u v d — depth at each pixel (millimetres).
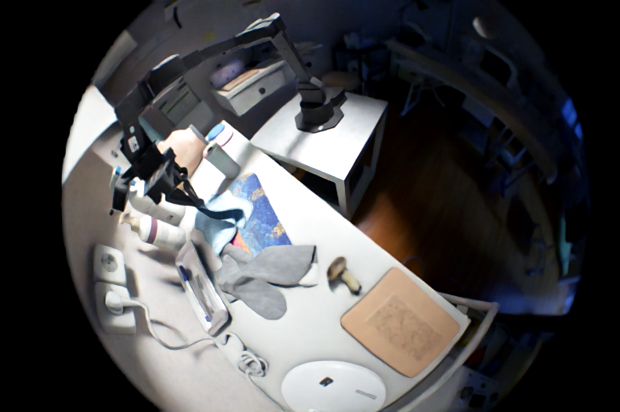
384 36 1194
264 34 162
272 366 158
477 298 677
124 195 91
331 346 170
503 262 704
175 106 496
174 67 80
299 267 208
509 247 728
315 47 585
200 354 131
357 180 1012
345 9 673
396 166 1226
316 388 120
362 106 579
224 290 206
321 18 674
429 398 90
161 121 475
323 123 551
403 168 1208
